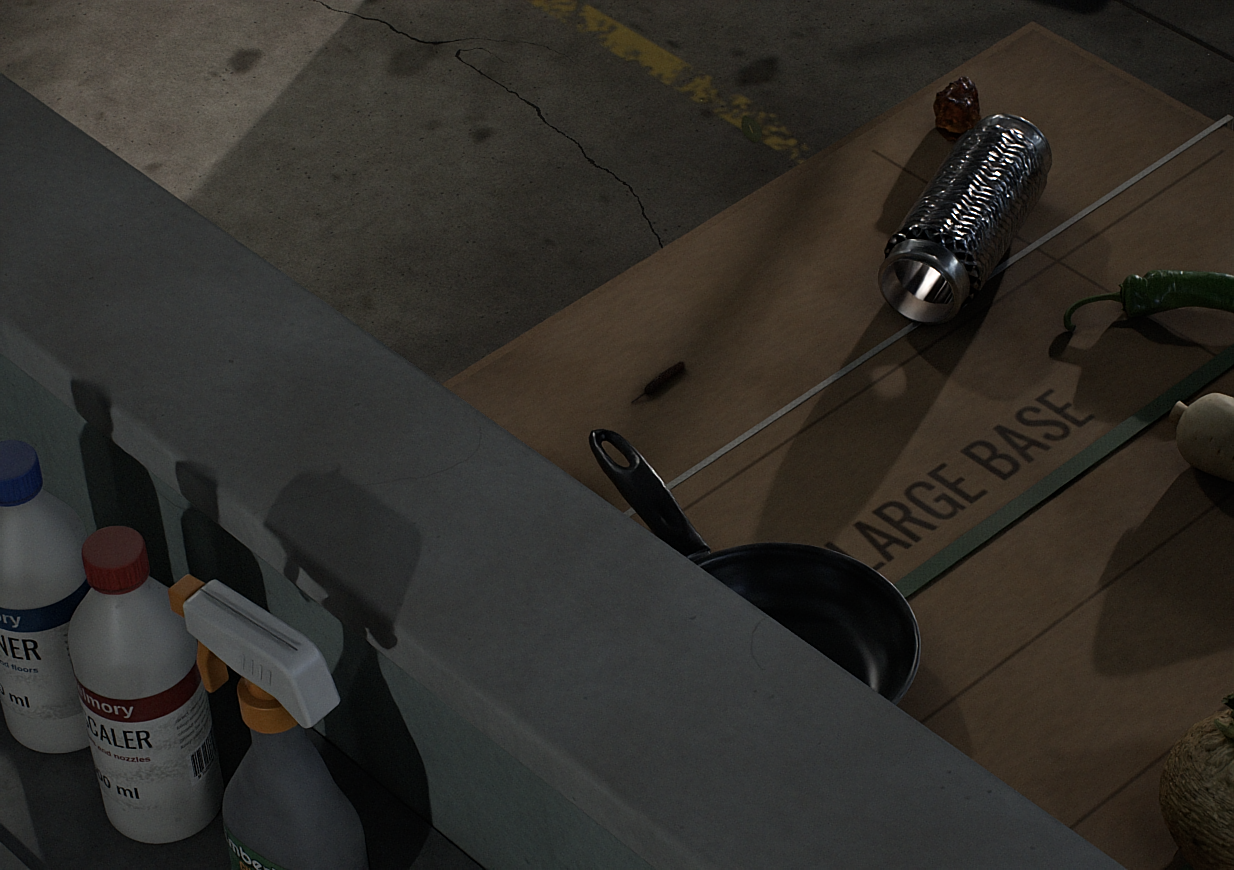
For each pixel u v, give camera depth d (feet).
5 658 6.133
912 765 5.440
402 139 13.716
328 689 5.506
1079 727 7.690
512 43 14.167
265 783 5.675
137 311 6.370
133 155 13.723
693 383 8.618
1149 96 9.411
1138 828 7.461
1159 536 8.131
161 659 5.818
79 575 6.049
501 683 5.617
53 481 6.696
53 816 6.188
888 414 8.497
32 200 6.635
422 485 5.980
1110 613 7.950
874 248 8.980
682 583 5.769
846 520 8.223
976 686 7.798
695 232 9.067
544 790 5.697
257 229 13.331
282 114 13.879
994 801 5.376
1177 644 7.866
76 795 6.223
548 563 5.820
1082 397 8.509
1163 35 13.992
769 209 9.122
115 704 5.861
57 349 6.300
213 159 13.678
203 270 6.450
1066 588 8.017
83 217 6.588
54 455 6.620
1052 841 5.310
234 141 13.760
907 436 8.433
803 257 8.966
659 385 8.598
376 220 13.338
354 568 5.834
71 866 6.097
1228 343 8.633
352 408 6.139
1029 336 8.690
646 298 8.873
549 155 13.592
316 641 6.108
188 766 6.009
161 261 6.476
